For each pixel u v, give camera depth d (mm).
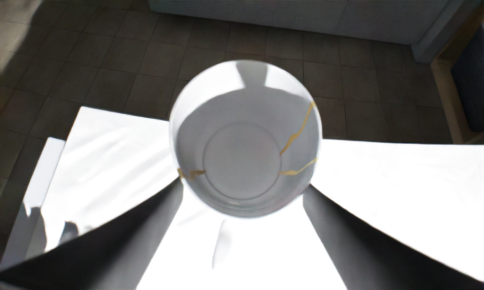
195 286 243
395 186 327
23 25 1399
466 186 329
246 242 276
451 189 327
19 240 240
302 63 1440
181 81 1303
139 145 331
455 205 313
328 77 1401
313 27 1487
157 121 354
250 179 207
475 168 346
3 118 1060
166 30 1485
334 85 1375
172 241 268
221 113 207
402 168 343
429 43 1403
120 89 1238
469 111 1201
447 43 1369
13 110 1092
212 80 172
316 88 1354
